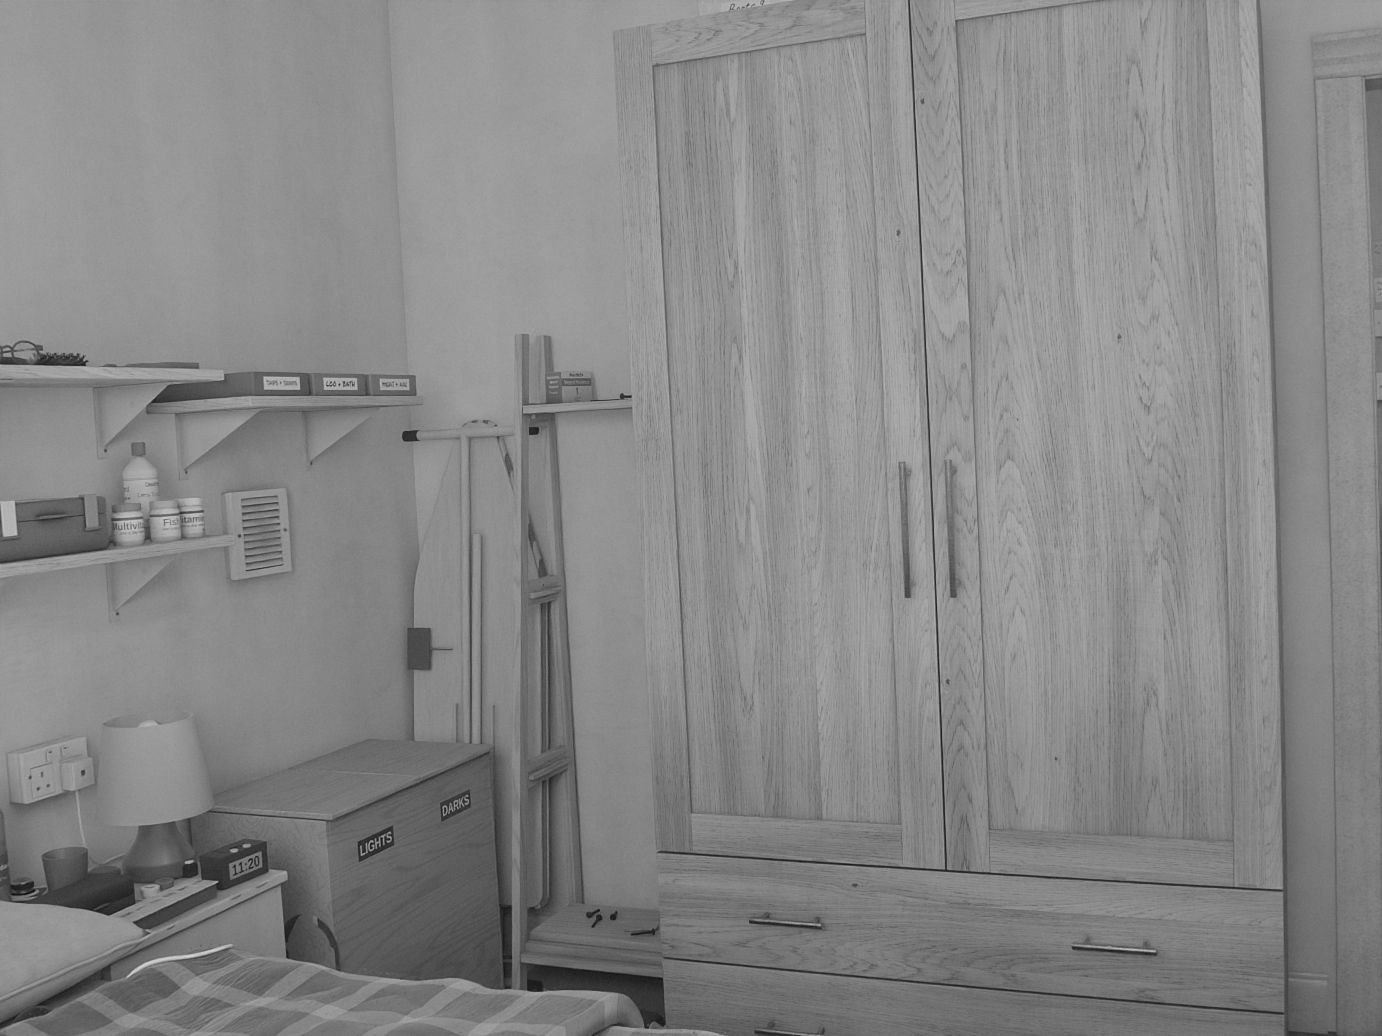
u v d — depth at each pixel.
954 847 2.516
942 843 2.523
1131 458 2.364
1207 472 2.321
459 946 3.093
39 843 2.491
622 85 2.649
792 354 2.571
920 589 2.506
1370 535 2.782
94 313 2.643
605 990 3.331
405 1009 1.740
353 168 3.397
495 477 3.466
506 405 3.494
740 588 2.641
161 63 2.813
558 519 3.423
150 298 2.777
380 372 3.482
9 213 2.465
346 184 3.371
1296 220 2.802
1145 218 2.328
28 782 2.426
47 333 2.539
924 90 2.440
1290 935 2.900
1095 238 2.360
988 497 2.458
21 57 2.492
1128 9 2.313
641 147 2.643
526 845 3.241
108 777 2.425
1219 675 2.336
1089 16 2.337
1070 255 2.377
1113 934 2.421
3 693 2.431
